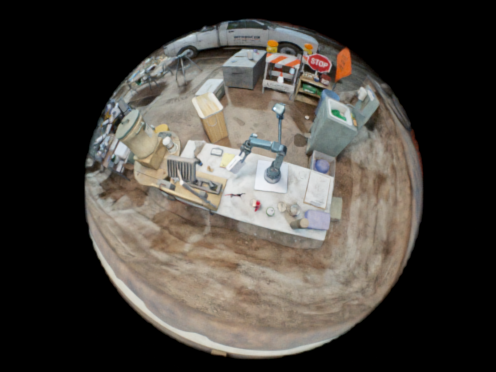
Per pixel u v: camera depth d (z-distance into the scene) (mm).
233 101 2526
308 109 2509
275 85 2356
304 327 531
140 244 1087
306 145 2261
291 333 467
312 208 1237
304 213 1225
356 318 443
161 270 842
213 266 1235
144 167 1377
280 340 422
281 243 1853
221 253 1471
